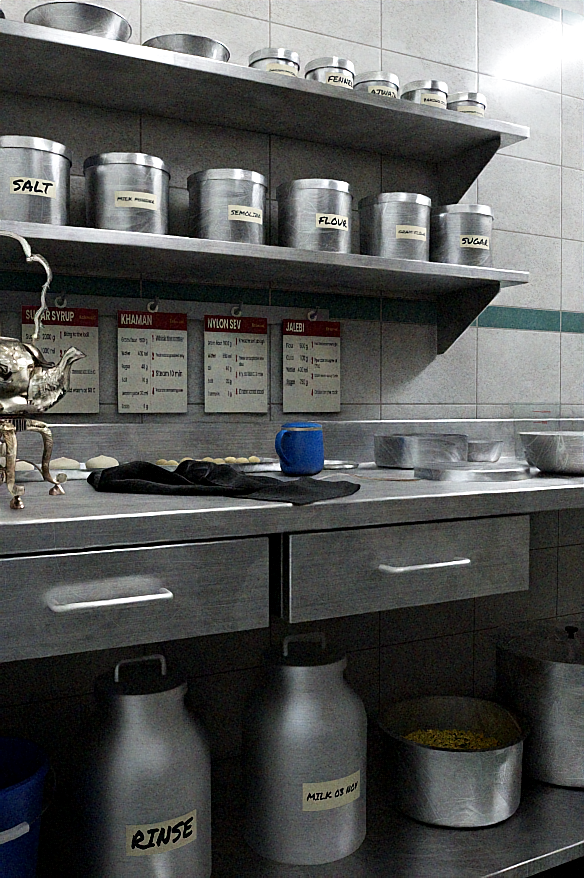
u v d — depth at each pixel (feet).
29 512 3.401
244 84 5.032
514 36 7.038
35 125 5.212
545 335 7.320
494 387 7.064
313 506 3.765
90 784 4.139
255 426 5.938
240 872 4.512
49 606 3.198
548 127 7.255
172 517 3.449
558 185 7.334
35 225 4.412
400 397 6.609
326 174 6.218
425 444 5.672
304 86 5.141
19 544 3.161
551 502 4.460
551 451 5.158
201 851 4.311
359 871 4.520
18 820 3.922
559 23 7.280
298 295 6.144
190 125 5.698
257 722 4.683
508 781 5.034
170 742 4.201
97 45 4.527
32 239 4.458
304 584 3.773
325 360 6.211
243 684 6.049
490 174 6.963
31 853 4.053
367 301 6.430
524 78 7.106
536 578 7.378
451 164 6.529
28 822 3.993
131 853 4.087
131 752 4.117
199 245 4.855
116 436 5.464
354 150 6.325
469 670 7.053
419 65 6.582
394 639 6.670
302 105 5.391
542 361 7.314
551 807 5.235
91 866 4.161
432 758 4.966
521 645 5.793
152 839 4.102
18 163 4.469
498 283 6.079
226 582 3.590
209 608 3.557
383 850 4.739
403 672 6.725
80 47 4.489
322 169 6.200
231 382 5.857
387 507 3.956
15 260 5.098
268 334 6.040
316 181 5.344
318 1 6.132
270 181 6.001
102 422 5.489
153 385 5.589
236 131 5.861
